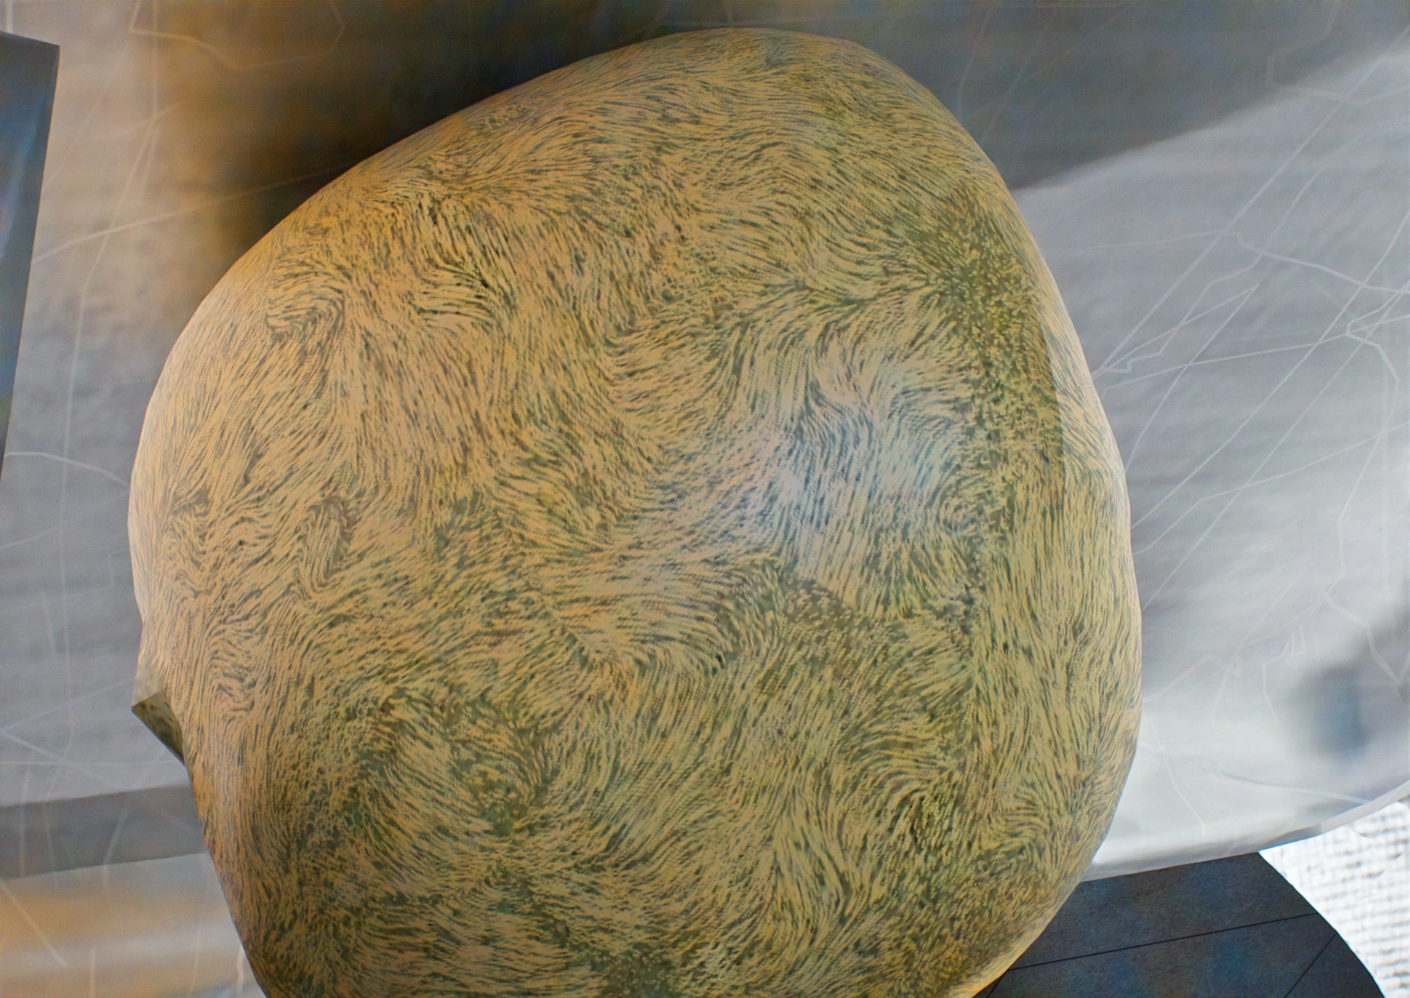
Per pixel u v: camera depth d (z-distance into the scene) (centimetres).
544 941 16.9
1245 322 24.4
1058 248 22.8
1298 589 27.6
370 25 18.8
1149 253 23.3
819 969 17.2
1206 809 27.8
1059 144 22.0
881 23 20.4
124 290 19.6
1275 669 28.2
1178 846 27.6
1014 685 17.2
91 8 17.9
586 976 17.0
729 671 16.7
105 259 19.3
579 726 16.7
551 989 17.0
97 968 23.2
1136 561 26.2
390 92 19.2
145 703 18.4
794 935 17.1
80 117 18.4
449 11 18.9
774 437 16.9
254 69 18.7
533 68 19.5
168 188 19.1
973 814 17.2
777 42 18.5
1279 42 22.1
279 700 17.3
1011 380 17.3
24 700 22.0
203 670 17.8
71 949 23.2
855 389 17.0
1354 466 26.5
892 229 17.4
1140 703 18.1
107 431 20.4
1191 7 21.5
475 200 17.7
